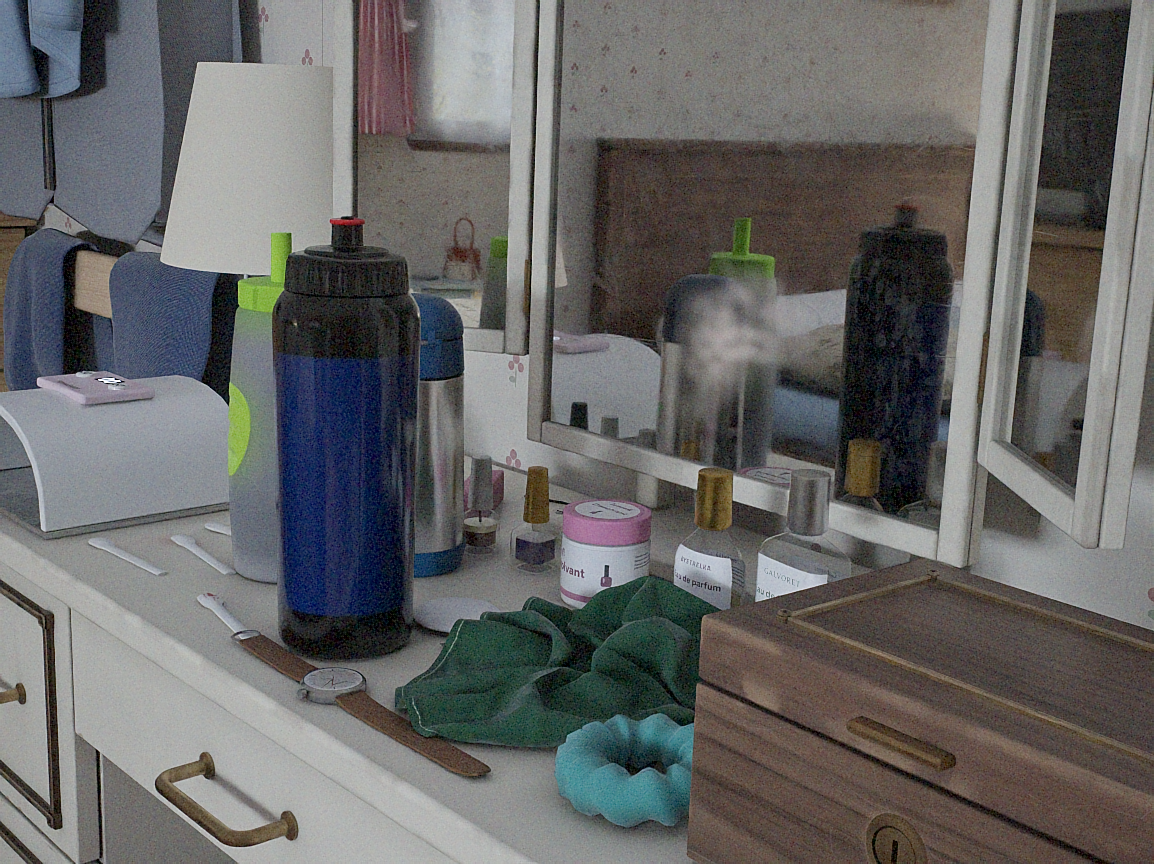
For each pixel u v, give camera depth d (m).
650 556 1.037
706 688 0.621
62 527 1.074
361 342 0.815
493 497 1.179
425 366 0.983
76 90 1.662
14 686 1.135
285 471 0.843
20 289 1.908
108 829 1.088
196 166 1.243
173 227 1.265
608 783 0.668
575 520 0.954
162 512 1.125
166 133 1.551
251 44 1.604
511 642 0.861
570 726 0.742
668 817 0.664
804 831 0.585
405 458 0.851
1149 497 0.887
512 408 1.337
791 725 0.586
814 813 0.580
